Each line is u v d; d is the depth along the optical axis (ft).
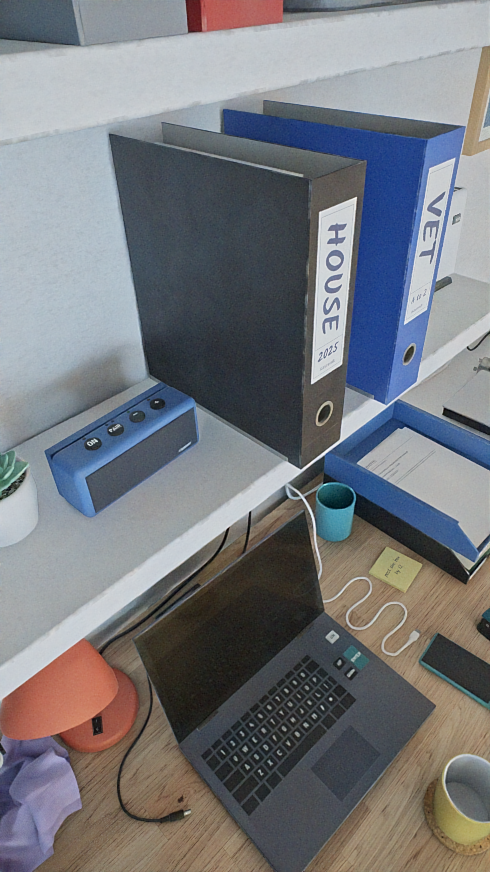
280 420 2.072
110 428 1.969
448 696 2.951
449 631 3.237
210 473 2.135
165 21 1.078
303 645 3.144
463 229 4.340
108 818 2.574
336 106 2.774
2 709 1.997
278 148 1.789
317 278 1.673
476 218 4.416
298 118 2.330
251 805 2.545
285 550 2.922
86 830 2.541
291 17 1.407
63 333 2.247
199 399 2.420
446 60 3.243
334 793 2.574
